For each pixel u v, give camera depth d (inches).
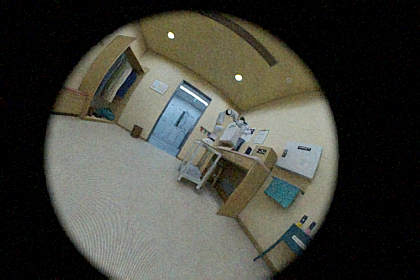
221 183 55.29
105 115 56.67
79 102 26.57
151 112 75.14
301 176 20.47
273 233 19.97
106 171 21.70
